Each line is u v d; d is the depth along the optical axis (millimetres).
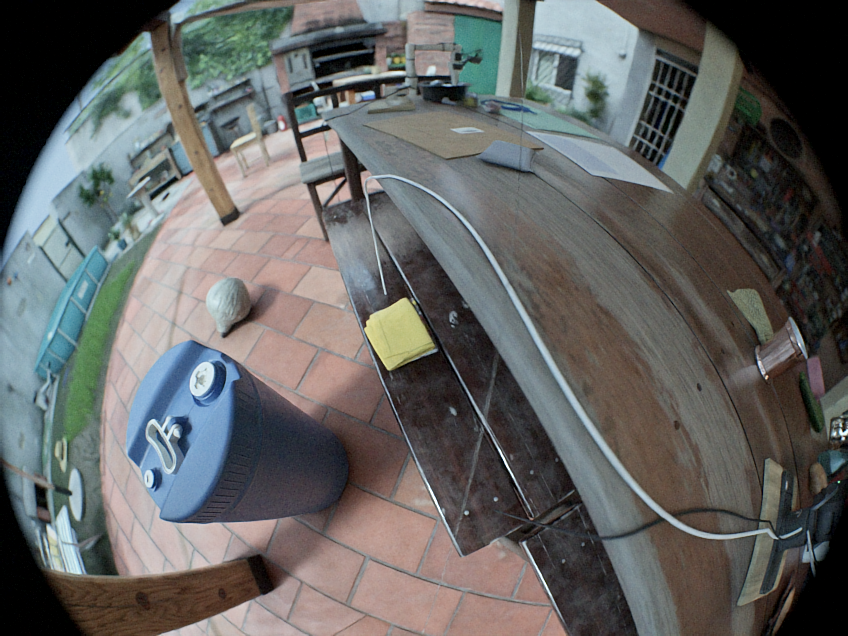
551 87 2838
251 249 1499
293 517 814
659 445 180
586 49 1621
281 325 1195
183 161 2689
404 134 487
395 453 936
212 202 1466
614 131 1993
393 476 898
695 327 243
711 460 165
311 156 2284
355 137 502
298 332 1174
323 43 2031
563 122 694
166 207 2332
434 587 712
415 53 2738
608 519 161
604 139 659
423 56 2831
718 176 1111
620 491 166
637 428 189
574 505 461
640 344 228
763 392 193
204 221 1817
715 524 132
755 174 628
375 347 600
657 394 203
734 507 133
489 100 781
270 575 692
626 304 252
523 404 553
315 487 614
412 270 729
